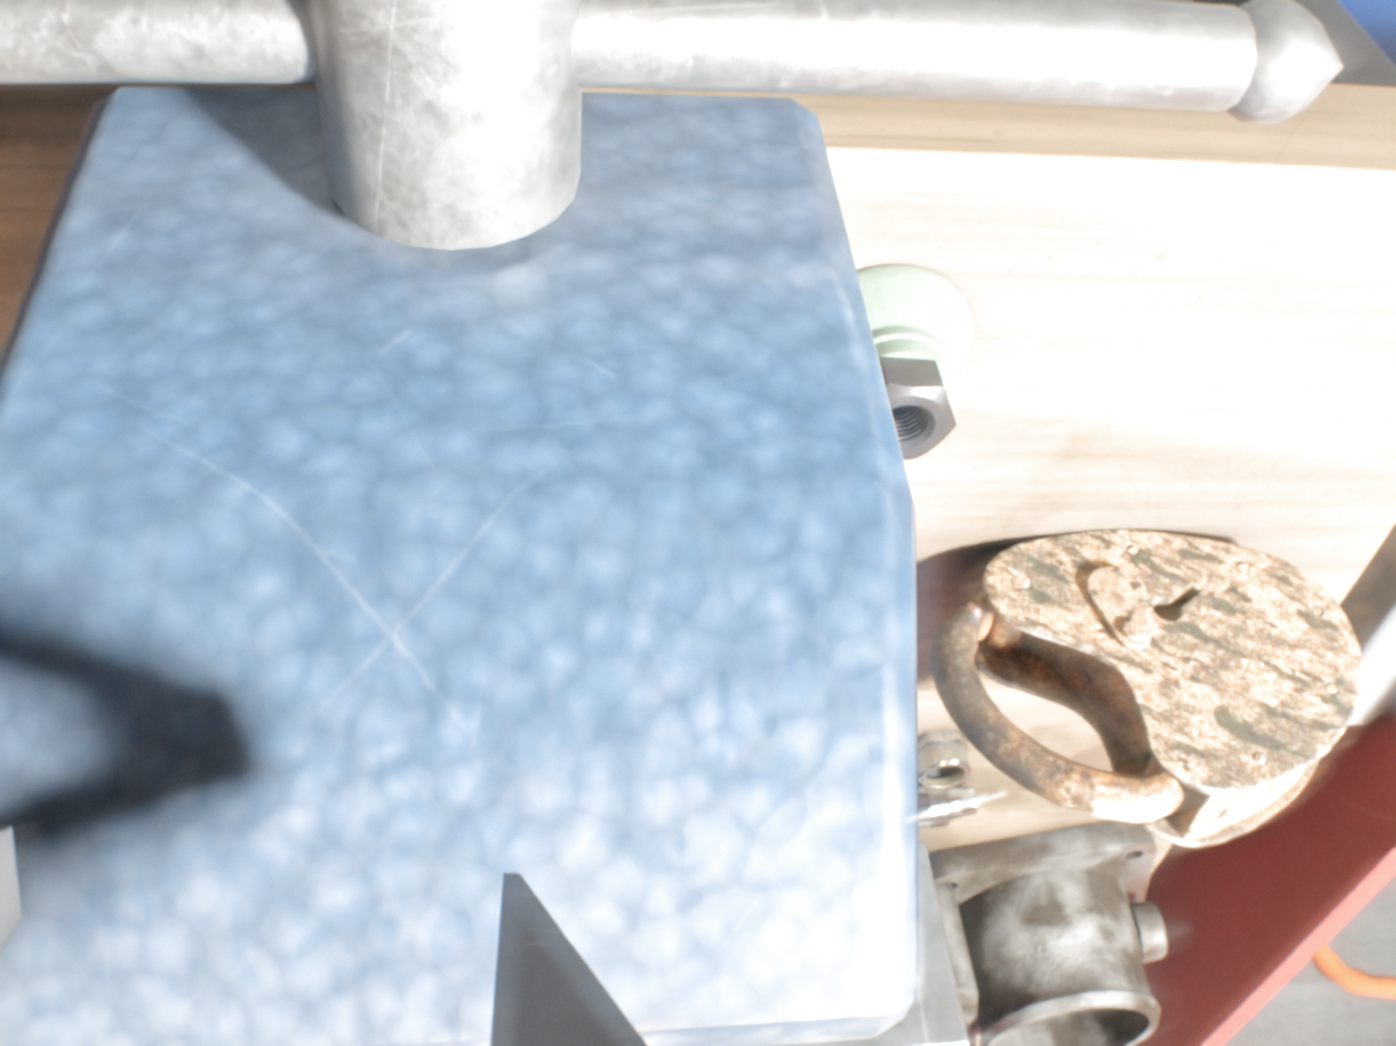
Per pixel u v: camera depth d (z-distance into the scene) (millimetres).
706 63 161
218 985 143
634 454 152
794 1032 155
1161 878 703
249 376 154
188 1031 143
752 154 191
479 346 161
